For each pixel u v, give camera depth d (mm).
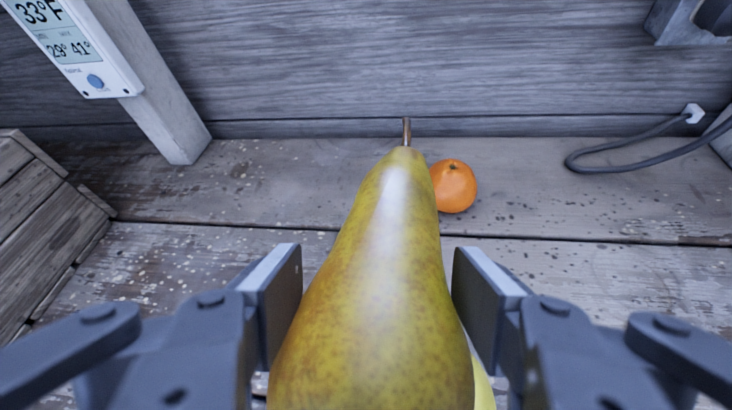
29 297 283
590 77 349
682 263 260
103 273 319
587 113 385
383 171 120
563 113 389
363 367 75
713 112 362
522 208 316
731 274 249
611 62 333
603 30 309
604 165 342
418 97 397
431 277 96
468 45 338
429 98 396
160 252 330
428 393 74
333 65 377
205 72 407
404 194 112
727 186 306
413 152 132
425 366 77
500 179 345
